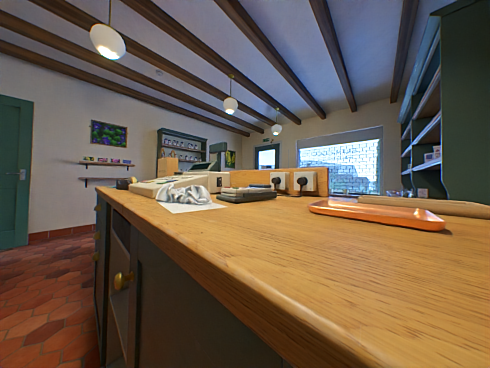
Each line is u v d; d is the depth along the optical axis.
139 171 3.276
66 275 1.490
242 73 2.402
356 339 0.064
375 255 0.136
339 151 3.702
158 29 1.716
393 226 0.226
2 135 1.988
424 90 1.735
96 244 1.001
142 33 1.766
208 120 4.156
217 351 0.137
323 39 1.804
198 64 2.231
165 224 0.218
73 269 1.588
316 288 0.093
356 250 0.146
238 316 0.106
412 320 0.073
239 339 0.119
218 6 1.477
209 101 3.290
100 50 1.208
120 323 0.569
